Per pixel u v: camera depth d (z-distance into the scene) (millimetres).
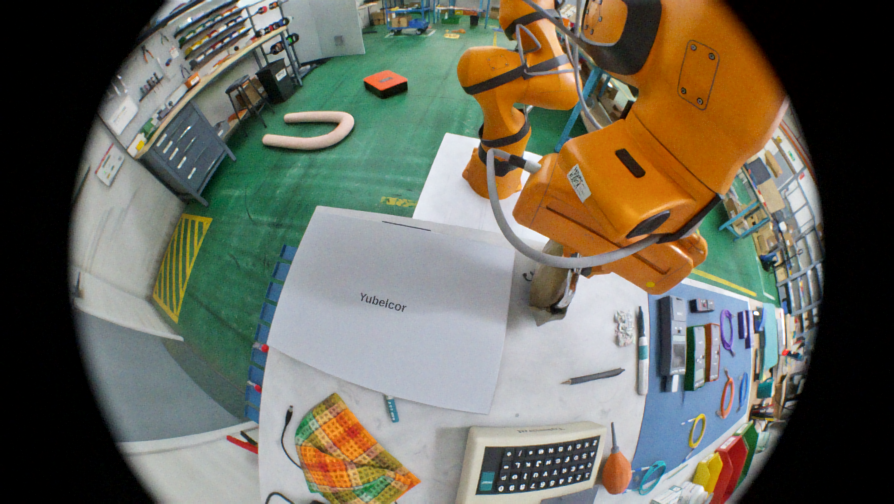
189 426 278
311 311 280
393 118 1596
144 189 689
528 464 194
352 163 1392
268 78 1474
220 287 1018
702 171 59
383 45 2494
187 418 303
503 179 555
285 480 192
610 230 94
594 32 84
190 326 883
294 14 1393
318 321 275
